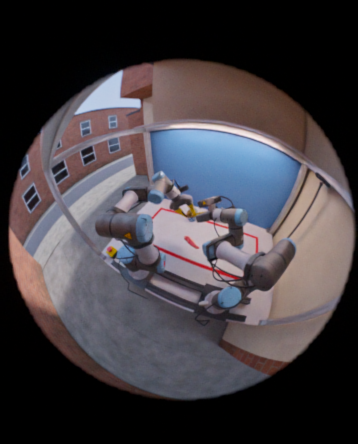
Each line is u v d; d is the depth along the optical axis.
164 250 0.745
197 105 0.435
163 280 0.606
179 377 0.364
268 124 0.327
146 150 0.761
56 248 1.538
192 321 0.990
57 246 1.583
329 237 0.155
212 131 0.513
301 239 0.410
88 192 3.340
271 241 0.771
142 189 0.411
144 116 1.660
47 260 1.231
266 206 0.719
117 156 7.744
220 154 0.622
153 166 0.908
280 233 0.713
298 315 0.153
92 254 1.552
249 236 0.815
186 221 0.927
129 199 0.373
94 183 4.014
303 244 0.379
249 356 0.244
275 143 0.341
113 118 4.601
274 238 0.804
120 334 0.784
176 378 0.347
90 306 0.956
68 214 0.371
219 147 0.585
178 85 0.279
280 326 0.248
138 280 0.555
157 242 0.788
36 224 2.316
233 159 0.607
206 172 0.772
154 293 0.550
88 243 0.546
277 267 0.161
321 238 0.220
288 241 0.205
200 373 0.411
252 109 0.293
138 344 0.729
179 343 0.783
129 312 1.022
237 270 0.633
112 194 2.929
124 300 1.125
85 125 2.920
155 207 1.059
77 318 0.723
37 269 0.771
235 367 0.387
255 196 0.718
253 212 0.821
